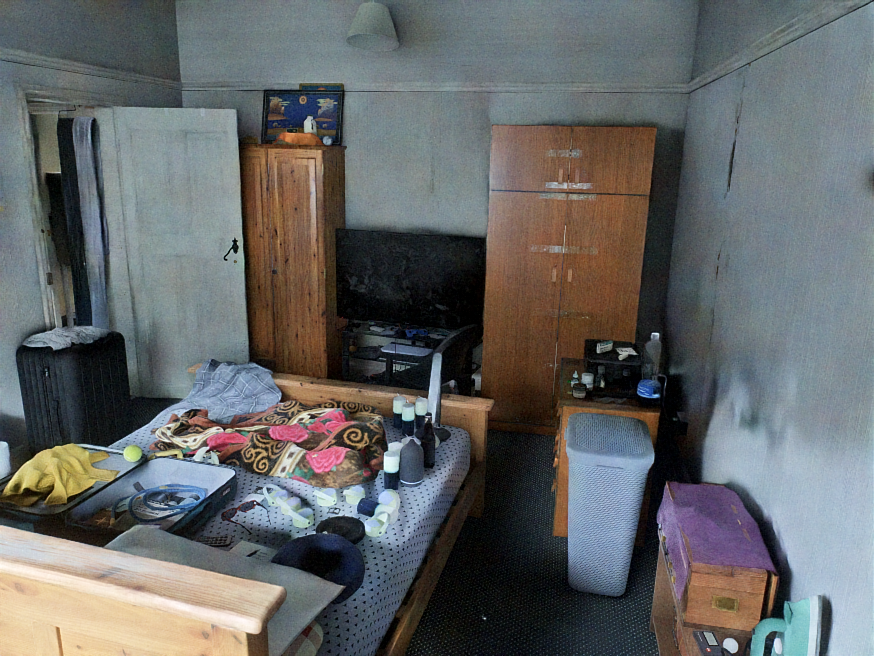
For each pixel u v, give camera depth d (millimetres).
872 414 1556
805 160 2109
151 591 1157
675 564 2023
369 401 3329
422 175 4728
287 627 1514
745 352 2618
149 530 1852
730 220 2997
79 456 2485
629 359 3104
